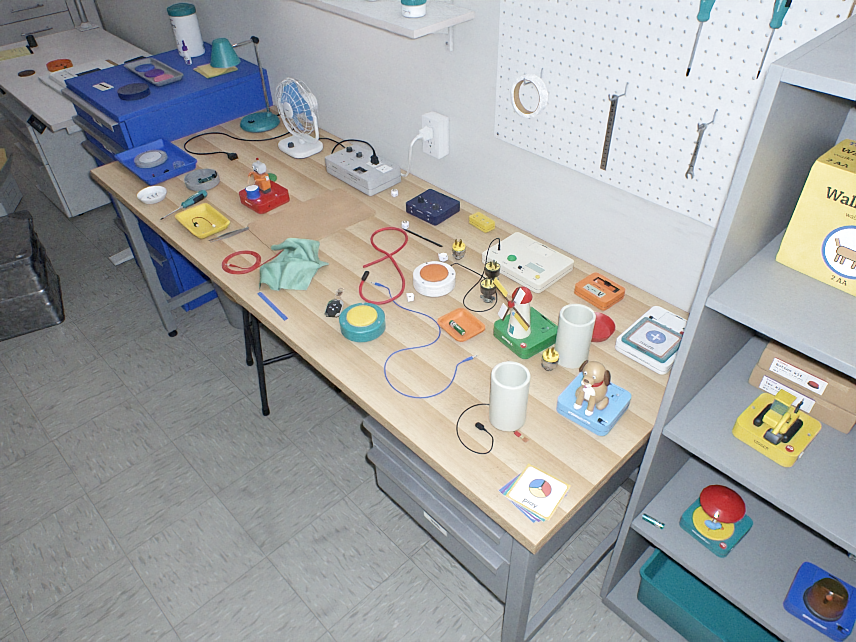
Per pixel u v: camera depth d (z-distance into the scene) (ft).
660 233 5.024
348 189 6.797
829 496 3.741
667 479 5.073
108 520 6.732
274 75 8.148
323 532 6.564
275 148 7.556
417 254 5.882
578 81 4.824
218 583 6.186
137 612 5.994
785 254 3.590
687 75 4.015
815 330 3.218
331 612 5.948
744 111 4.041
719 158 4.305
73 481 7.110
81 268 10.118
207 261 5.883
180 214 6.386
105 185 7.063
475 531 4.471
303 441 7.445
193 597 6.088
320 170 7.125
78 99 7.848
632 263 5.367
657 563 5.627
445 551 6.374
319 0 5.605
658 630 5.434
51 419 7.793
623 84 4.564
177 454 7.351
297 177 7.020
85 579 6.250
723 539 4.609
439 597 6.028
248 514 6.743
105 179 7.096
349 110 7.309
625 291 5.406
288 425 7.630
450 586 6.105
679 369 3.800
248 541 6.510
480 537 4.475
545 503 3.892
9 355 8.662
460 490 4.084
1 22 13.464
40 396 8.083
